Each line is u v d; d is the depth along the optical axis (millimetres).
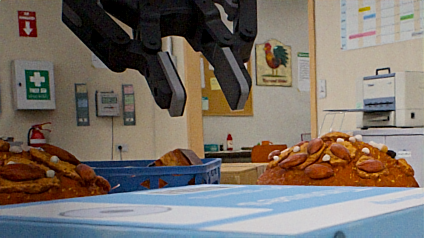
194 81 6558
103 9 492
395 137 3384
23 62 6442
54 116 6766
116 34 455
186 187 260
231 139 7660
